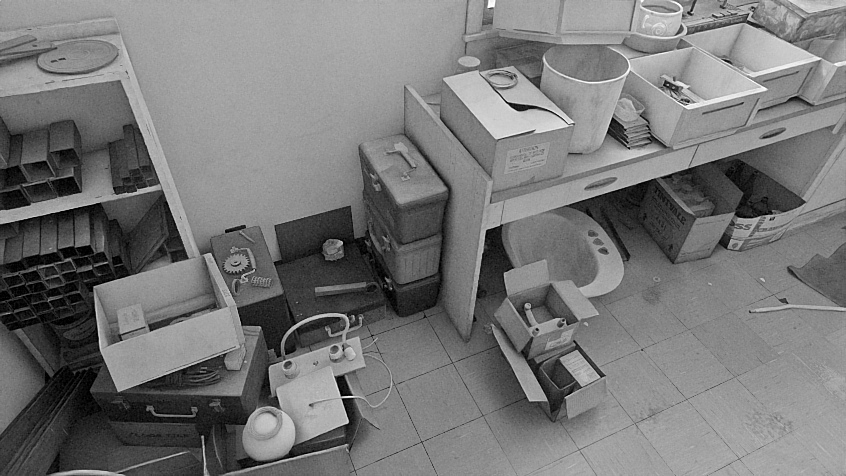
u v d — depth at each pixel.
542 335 1.791
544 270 1.934
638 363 2.060
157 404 1.602
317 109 1.874
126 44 1.507
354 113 1.945
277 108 1.810
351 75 1.845
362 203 2.235
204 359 1.544
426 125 1.863
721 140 1.943
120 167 1.503
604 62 1.774
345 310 2.032
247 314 1.807
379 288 2.083
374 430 1.839
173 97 1.648
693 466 1.788
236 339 1.568
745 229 2.372
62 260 1.500
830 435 1.883
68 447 1.773
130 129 1.588
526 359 1.929
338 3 1.673
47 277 1.510
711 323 2.207
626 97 1.901
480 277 2.345
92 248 1.509
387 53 1.849
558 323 1.875
